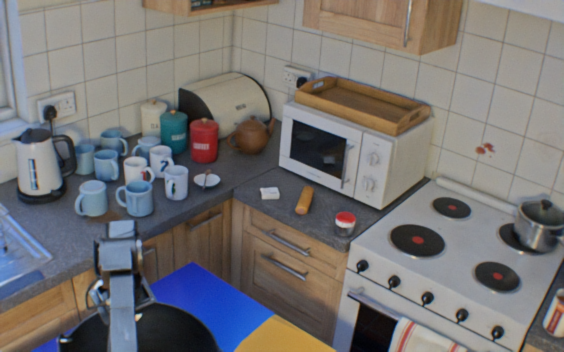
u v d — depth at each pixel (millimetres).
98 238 1570
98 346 1144
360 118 1777
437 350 1468
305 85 1943
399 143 1719
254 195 1859
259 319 1471
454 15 1708
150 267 1774
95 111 2047
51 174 1711
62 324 1531
